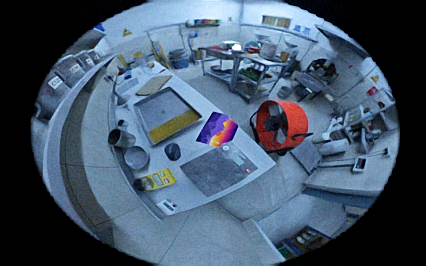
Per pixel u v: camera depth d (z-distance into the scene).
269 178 1.106
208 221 0.471
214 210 0.734
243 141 0.443
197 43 1.814
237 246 0.231
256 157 0.411
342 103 1.280
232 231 0.466
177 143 0.443
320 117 1.505
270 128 0.900
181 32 1.219
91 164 0.198
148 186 0.295
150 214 0.240
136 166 0.376
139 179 0.323
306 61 1.322
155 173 0.356
